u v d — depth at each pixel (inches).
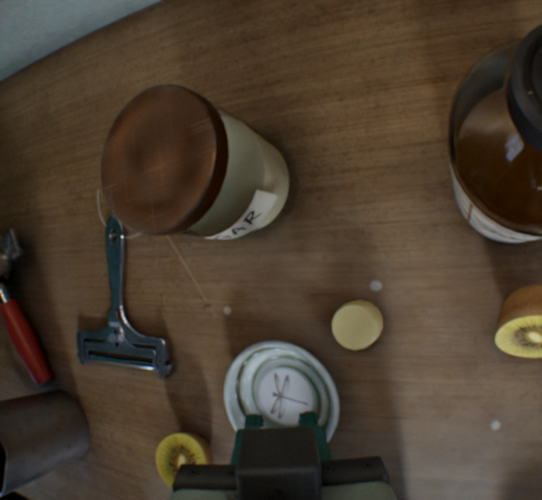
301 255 13.05
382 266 11.97
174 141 9.34
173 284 15.11
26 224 19.25
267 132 13.68
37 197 18.90
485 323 10.66
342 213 12.53
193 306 14.71
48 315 18.30
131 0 15.74
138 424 15.77
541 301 8.61
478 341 10.72
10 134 20.35
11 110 20.46
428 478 11.04
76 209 17.55
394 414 11.62
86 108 17.57
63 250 17.87
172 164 9.34
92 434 16.98
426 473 11.08
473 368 10.74
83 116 17.63
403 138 11.80
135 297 15.89
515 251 10.39
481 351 10.67
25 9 15.09
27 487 19.53
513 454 10.04
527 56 3.68
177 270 15.05
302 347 12.94
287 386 12.71
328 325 12.61
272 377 12.94
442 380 11.09
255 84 13.93
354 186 12.40
